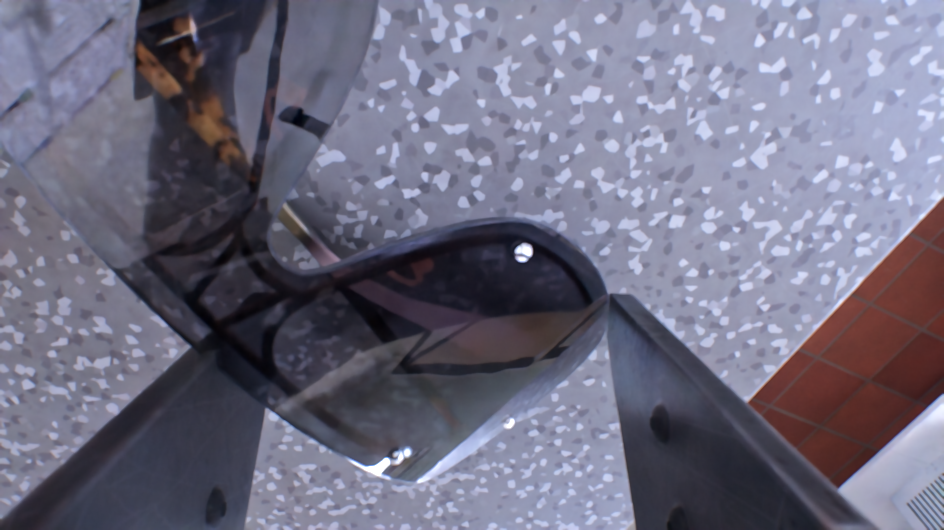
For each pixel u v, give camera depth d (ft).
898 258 3.959
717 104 0.381
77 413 0.491
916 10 0.357
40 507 0.177
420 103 0.374
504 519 0.576
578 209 0.414
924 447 3.784
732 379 0.497
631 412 0.353
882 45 0.366
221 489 0.297
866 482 3.931
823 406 4.607
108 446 0.210
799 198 0.416
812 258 0.441
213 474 0.293
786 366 4.392
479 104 0.376
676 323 0.466
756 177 0.407
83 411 0.490
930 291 4.101
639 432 0.339
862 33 0.362
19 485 0.530
